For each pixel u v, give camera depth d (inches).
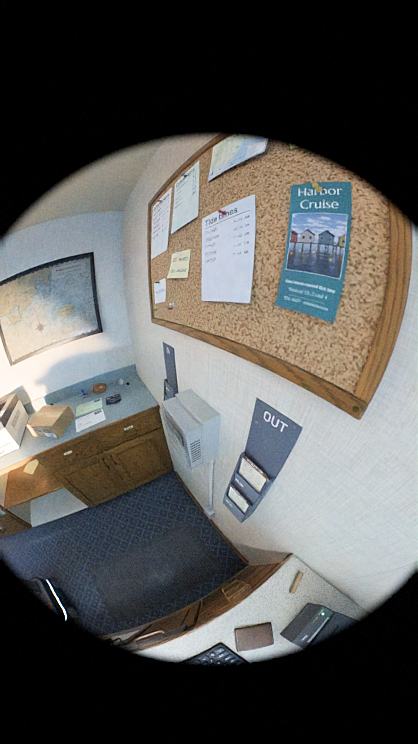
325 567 10.87
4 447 20.84
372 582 5.26
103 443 37.34
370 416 6.41
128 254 29.10
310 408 9.58
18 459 22.14
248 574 24.19
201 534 44.36
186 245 12.14
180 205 9.81
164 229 13.50
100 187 12.00
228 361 14.69
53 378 38.55
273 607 9.42
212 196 7.23
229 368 14.92
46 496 40.28
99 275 33.79
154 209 13.36
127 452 43.76
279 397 11.43
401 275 2.66
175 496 55.59
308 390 8.54
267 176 3.92
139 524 45.03
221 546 41.02
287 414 11.30
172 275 15.24
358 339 5.57
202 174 6.21
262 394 12.71
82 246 25.62
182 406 20.31
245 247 7.93
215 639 6.14
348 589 7.68
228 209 7.13
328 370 7.39
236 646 4.99
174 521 47.59
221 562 36.53
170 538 42.29
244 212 6.54
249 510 17.30
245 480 17.09
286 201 4.49
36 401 36.14
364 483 7.16
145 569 32.32
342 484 8.61
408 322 3.56
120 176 10.88
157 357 31.20
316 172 2.20
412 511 4.03
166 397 30.31
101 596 20.73
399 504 4.93
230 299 10.61
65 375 41.05
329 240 4.36
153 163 8.69
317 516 11.05
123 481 47.57
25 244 13.64
